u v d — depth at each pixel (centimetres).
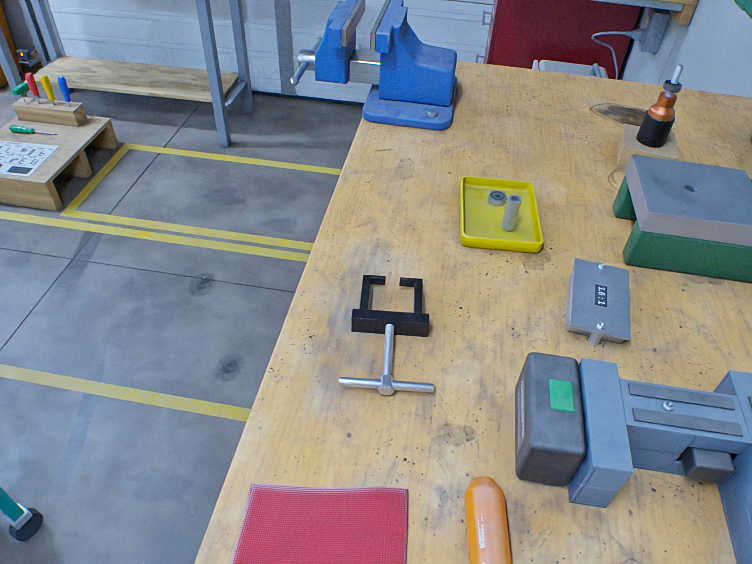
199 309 177.5
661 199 58.1
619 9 180.4
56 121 227.4
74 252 193.6
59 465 138.6
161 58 273.5
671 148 74.4
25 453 140.3
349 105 275.6
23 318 171.7
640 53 179.0
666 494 43.1
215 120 235.9
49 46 257.6
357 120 265.5
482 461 44.6
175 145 244.1
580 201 69.9
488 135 80.3
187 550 125.8
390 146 77.1
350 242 62.6
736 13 116.9
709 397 42.4
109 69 254.8
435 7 237.1
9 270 186.1
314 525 40.1
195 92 241.5
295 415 46.8
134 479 137.1
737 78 113.3
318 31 252.0
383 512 40.9
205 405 152.9
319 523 40.2
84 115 230.4
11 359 160.6
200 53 268.5
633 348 53.4
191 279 186.7
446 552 39.5
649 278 60.5
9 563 121.5
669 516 41.8
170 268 190.0
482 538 37.7
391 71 80.1
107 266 189.4
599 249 63.6
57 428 145.8
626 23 183.0
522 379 45.7
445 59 81.1
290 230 206.6
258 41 260.0
